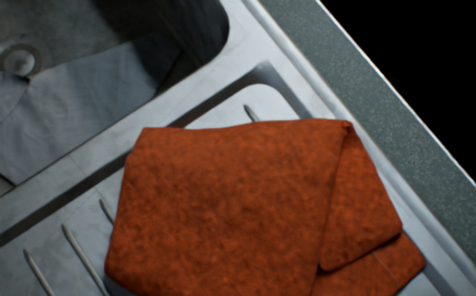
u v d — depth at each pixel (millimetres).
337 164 909
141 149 929
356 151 946
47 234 949
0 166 1181
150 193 912
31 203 955
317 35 1015
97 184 966
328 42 1011
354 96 986
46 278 931
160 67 1231
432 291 908
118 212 922
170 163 913
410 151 959
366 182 922
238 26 1021
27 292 927
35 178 965
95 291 924
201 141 931
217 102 993
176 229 896
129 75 1225
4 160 1185
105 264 911
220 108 992
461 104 1931
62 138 1195
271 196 892
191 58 1236
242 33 1017
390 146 962
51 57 1245
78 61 1229
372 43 1994
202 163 905
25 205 955
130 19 1263
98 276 927
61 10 1273
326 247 898
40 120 1207
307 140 918
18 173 1181
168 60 1234
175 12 1205
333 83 992
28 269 936
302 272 874
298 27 1020
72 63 1228
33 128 1204
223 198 892
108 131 981
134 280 891
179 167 908
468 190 941
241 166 900
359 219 906
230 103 994
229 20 1024
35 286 929
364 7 2030
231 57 1007
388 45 1990
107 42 1251
